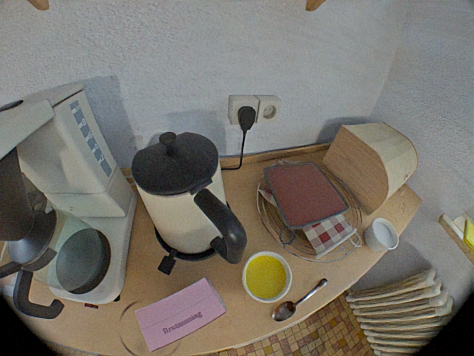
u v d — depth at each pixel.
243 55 0.307
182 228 0.169
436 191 0.285
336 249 0.249
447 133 0.256
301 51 0.332
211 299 0.102
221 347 0.107
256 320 0.147
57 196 0.168
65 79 0.207
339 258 0.218
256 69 0.334
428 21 0.231
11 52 0.108
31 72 0.158
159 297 0.161
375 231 0.242
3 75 0.116
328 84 0.416
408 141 0.386
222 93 0.348
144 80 0.278
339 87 0.435
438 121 0.287
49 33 0.142
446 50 0.207
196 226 0.177
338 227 0.257
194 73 0.303
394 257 0.394
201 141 0.203
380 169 0.286
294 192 0.337
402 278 0.315
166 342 0.059
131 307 0.134
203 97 0.341
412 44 0.325
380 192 0.282
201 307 0.094
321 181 0.370
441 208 0.253
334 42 0.334
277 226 0.306
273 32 0.290
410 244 0.340
